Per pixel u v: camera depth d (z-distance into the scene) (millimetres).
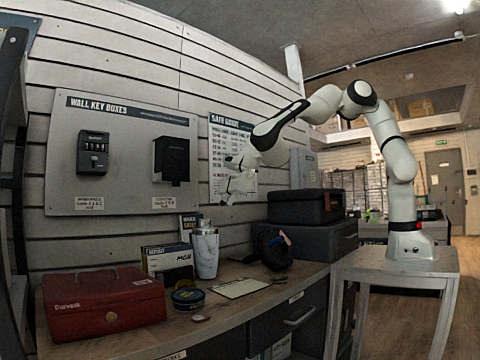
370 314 1762
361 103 771
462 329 1058
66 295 336
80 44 691
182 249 729
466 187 3789
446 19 1115
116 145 765
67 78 657
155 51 910
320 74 2306
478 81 1832
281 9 1387
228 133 1162
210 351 441
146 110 853
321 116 816
